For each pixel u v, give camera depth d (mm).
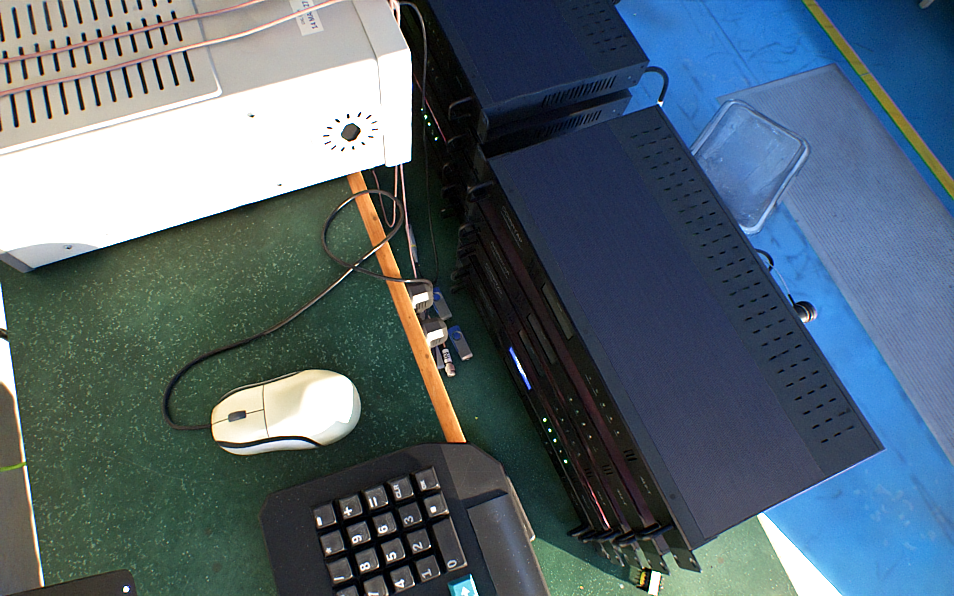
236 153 425
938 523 1496
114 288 467
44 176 375
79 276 469
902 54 2044
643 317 566
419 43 777
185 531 408
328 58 390
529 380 743
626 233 596
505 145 732
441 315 867
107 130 363
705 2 2079
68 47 377
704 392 543
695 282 581
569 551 774
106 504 412
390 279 476
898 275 1736
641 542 587
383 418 443
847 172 1853
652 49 1990
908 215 1811
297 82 384
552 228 594
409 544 388
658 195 614
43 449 422
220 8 400
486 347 865
